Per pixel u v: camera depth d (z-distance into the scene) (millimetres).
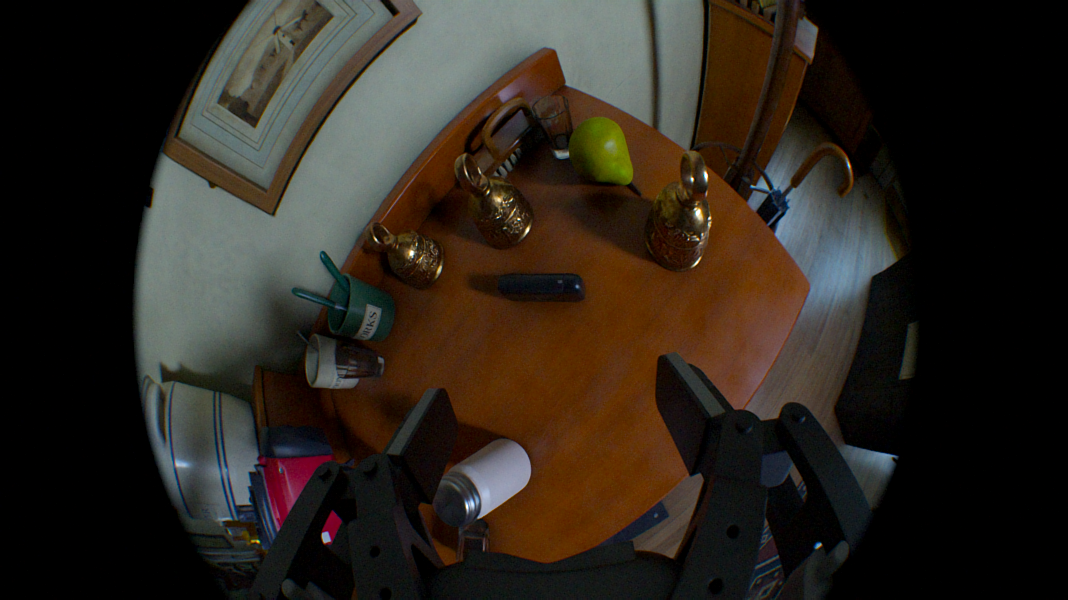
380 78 200
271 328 289
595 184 272
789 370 688
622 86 441
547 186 295
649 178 248
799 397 631
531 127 286
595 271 253
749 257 190
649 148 254
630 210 251
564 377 245
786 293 165
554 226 280
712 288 204
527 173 310
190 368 127
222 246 146
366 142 252
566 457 228
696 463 54
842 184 138
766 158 523
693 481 794
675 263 209
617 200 258
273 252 232
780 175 799
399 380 325
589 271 256
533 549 215
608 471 210
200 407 105
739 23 216
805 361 645
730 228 203
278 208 205
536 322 267
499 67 287
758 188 456
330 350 312
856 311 459
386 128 258
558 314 259
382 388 336
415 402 307
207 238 115
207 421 109
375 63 180
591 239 261
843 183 133
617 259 247
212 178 83
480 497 156
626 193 256
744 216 197
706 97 591
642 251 239
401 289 356
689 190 156
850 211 482
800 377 647
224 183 104
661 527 793
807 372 629
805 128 669
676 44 384
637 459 202
